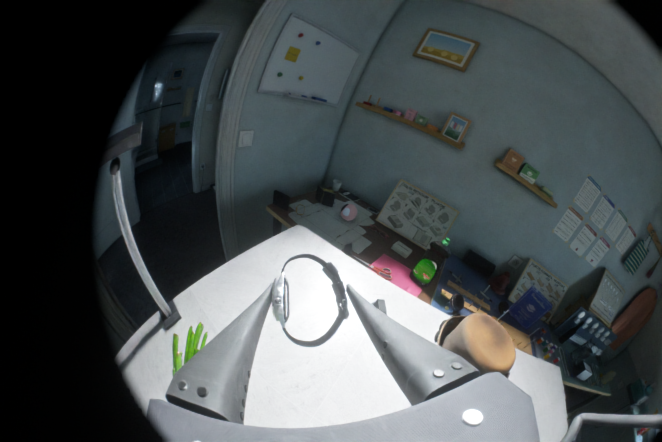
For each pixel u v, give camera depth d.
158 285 0.553
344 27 0.591
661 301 0.639
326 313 0.449
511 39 0.621
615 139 0.618
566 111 0.714
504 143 0.948
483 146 0.998
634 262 0.757
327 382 0.311
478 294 1.044
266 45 0.368
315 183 1.373
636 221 0.715
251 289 0.383
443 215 1.179
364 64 0.958
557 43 0.499
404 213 1.202
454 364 0.065
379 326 0.097
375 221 1.214
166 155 1.362
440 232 1.178
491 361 0.370
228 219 0.754
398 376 0.068
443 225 1.177
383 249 1.013
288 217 0.868
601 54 0.305
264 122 0.672
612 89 0.464
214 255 1.112
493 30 0.627
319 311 0.444
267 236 1.151
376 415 0.290
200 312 0.250
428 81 0.928
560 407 0.390
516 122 0.870
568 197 0.914
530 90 0.751
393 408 0.316
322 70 0.736
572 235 0.983
